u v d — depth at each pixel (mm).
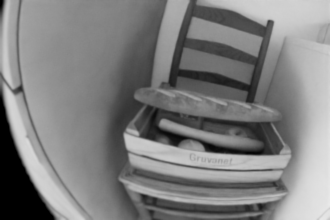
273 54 727
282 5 698
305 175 351
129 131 188
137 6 295
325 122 364
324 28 622
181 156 231
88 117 137
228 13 586
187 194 211
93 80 162
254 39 682
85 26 125
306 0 736
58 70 71
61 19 69
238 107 411
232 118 397
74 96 105
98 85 179
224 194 252
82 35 122
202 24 590
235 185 289
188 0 550
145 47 414
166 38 544
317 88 432
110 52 217
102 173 135
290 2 709
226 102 407
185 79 601
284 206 362
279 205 384
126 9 247
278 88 650
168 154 221
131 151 191
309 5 747
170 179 227
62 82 79
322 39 599
